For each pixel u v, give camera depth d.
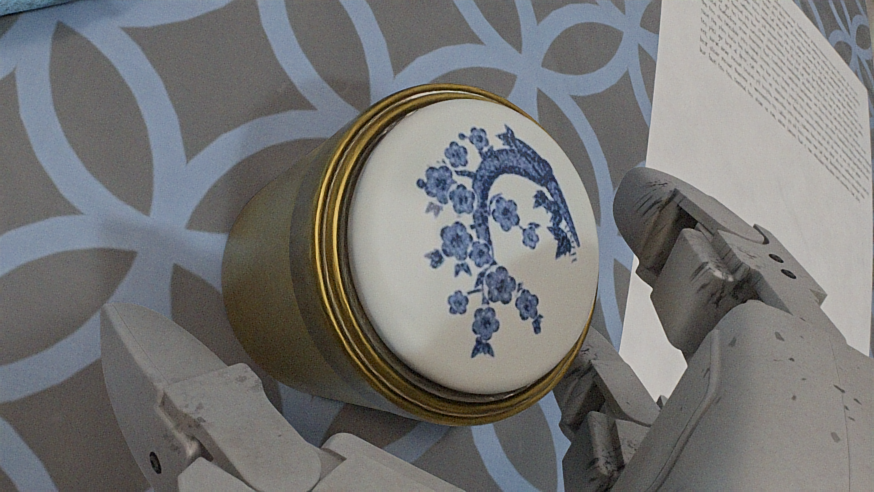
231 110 0.193
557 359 0.135
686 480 0.074
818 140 0.415
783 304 0.104
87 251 0.166
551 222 0.137
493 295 0.127
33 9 0.162
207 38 0.191
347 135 0.124
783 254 0.132
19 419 0.151
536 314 0.132
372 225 0.115
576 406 0.185
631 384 0.174
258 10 0.201
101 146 0.171
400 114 0.129
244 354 0.188
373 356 0.120
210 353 0.098
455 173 0.125
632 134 0.296
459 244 0.123
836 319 0.401
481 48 0.251
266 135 0.199
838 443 0.069
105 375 0.106
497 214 0.129
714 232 0.138
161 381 0.086
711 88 0.341
